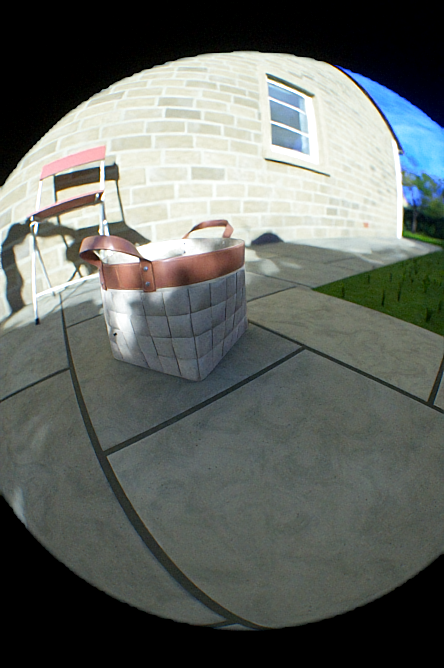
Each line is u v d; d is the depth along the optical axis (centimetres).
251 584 15.3
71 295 107.0
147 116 102.5
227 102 130.9
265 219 208.0
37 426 32.2
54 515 17.9
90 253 36.1
